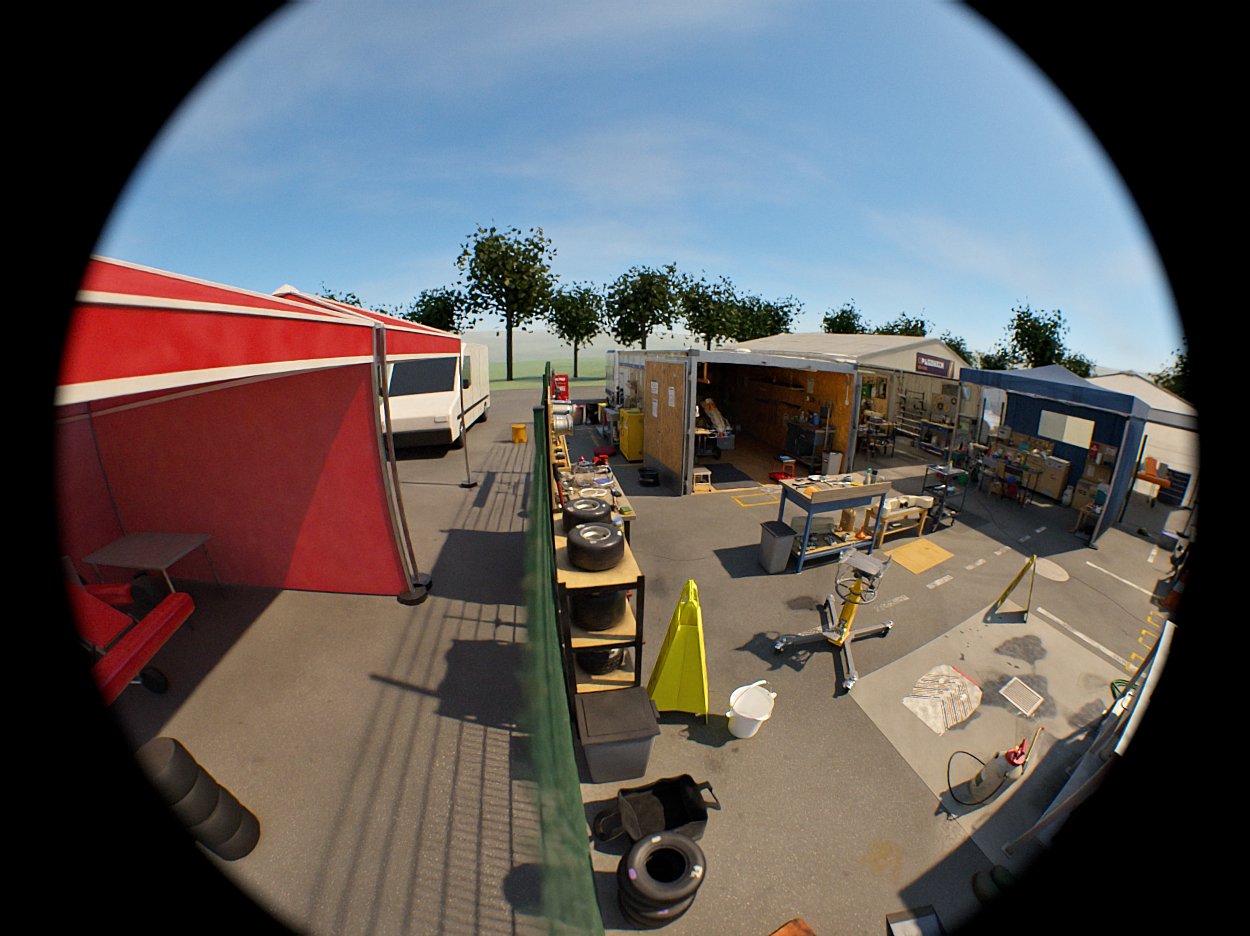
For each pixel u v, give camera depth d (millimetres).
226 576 2540
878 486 3447
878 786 1264
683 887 636
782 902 820
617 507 2985
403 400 7814
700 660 1802
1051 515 4100
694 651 1795
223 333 896
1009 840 695
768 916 773
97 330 374
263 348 1167
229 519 2419
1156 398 3096
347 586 2887
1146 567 2104
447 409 7484
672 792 1468
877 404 10837
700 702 1891
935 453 8498
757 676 2281
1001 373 4727
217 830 573
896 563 3496
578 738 1815
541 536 1006
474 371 9980
